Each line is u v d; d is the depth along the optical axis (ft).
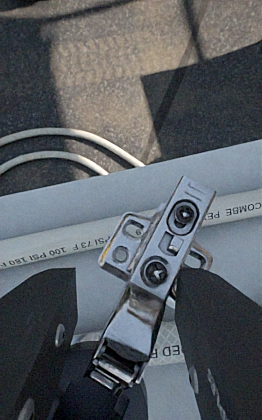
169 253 0.313
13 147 3.483
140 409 0.266
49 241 0.575
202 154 0.713
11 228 0.651
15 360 0.183
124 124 3.592
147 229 0.377
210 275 0.302
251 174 0.695
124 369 0.237
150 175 0.688
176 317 0.324
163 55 3.836
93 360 0.251
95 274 0.631
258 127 3.623
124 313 0.252
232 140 3.574
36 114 3.593
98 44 3.849
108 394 0.308
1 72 3.710
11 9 3.897
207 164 0.698
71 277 0.291
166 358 0.524
